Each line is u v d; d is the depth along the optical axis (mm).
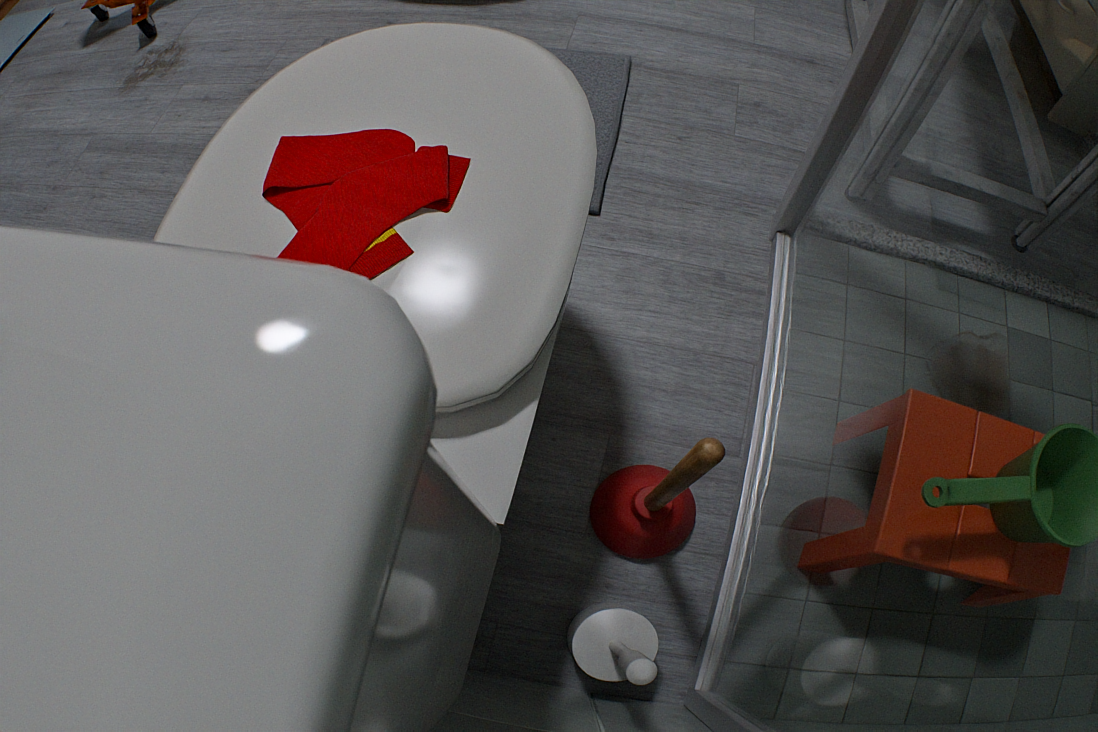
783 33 1211
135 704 104
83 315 134
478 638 846
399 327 140
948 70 697
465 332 509
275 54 1233
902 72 1176
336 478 122
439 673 317
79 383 127
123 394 126
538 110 584
